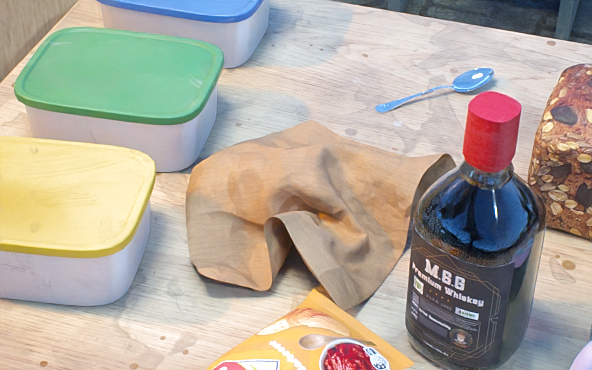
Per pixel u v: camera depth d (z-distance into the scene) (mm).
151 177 967
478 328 846
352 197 1009
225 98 1180
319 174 992
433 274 840
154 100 1057
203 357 904
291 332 862
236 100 1177
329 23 1294
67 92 1067
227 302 951
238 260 988
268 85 1198
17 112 1160
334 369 837
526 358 903
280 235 968
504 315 845
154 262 989
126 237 909
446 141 1123
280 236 968
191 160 1088
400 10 2759
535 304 950
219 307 947
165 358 903
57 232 915
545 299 954
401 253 995
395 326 930
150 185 959
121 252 923
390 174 992
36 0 1538
